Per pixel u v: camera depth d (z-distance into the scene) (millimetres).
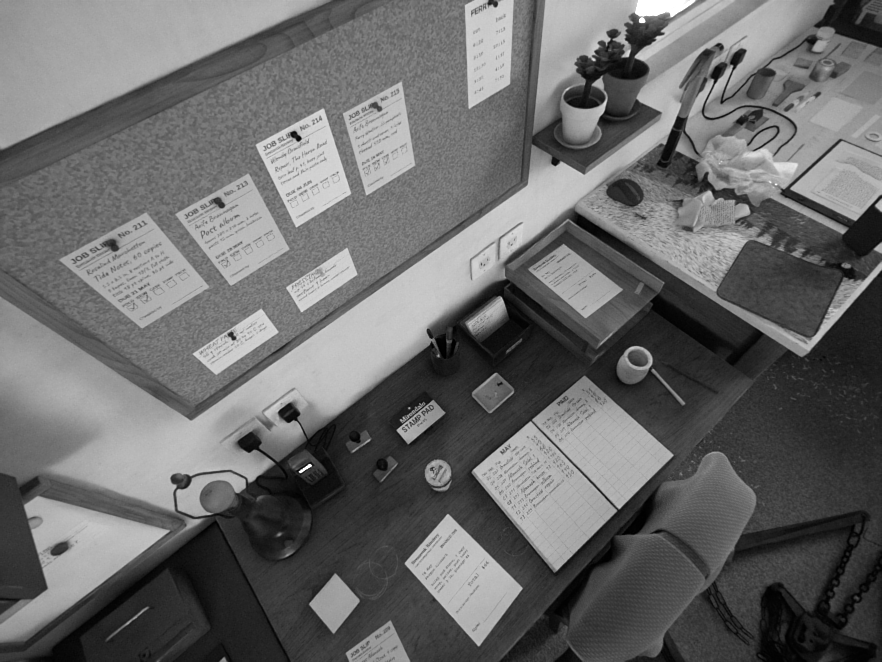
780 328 1068
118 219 534
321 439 1165
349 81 615
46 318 545
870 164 1309
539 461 1075
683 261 1193
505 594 955
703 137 1441
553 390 1186
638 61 945
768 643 1439
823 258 1160
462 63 722
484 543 1010
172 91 484
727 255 1191
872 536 1585
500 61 772
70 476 747
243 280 708
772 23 1460
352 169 711
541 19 765
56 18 409
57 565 837
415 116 727
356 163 709
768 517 1644
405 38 630
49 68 427
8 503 629
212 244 634
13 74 414
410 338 1202
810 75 1545
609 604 817
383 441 1154
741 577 1555
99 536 862
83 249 529
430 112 742
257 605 1021
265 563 1028
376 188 768
